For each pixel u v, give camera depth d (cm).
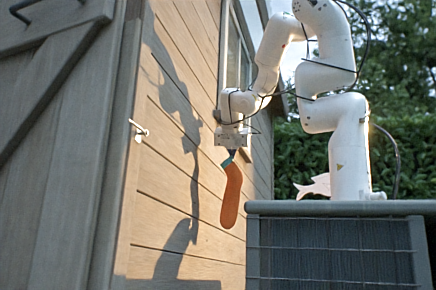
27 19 80.0
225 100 133.2
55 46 74.4
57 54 73.3
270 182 323.8
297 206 84.4
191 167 130.4
